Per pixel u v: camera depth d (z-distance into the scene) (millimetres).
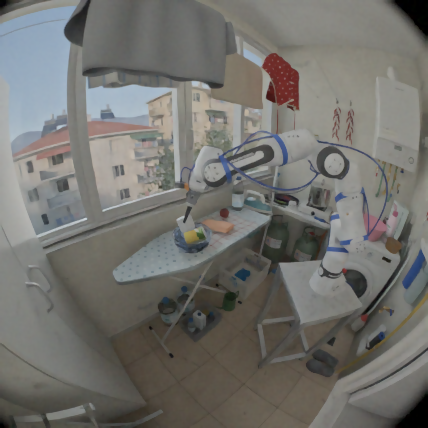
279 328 1185
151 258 810
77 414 138
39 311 308
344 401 393
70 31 155
